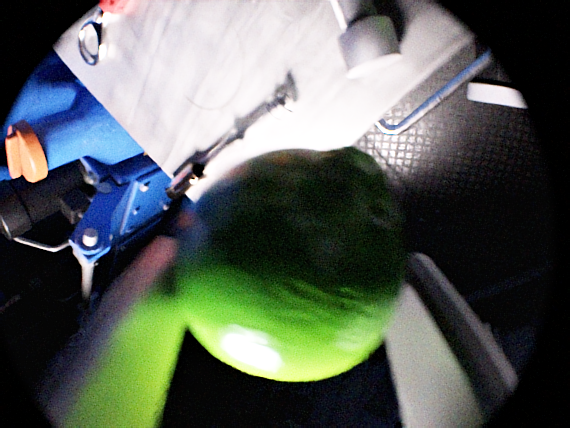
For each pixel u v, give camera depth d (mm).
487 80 655
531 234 808
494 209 841
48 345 1563
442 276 57
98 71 237
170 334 61
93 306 824
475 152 783
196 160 242
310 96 165
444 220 955
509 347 967
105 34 203
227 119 203
